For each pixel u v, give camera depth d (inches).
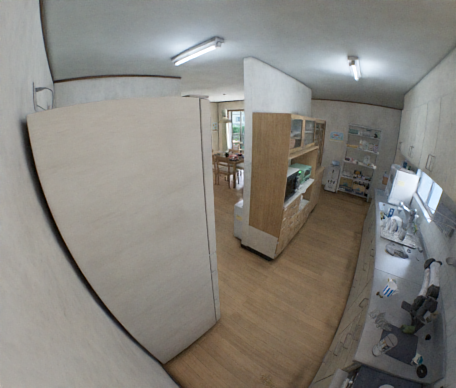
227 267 89.12
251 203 88.45
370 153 145.40
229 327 57.68
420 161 39.59
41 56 19.64
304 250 97.30
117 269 24.93
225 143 281.37
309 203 114.35
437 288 17.44
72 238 18.64
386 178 108.53
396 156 121.21
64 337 6.59
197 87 132.87
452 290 15.52
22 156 11.38
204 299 46.99
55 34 19.93
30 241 8.99
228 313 63.84
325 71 68.47
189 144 29.90
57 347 5.05
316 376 31.39
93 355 8.66
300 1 21.61
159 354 38.23
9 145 8.18
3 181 6.63
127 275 26.60
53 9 12.19
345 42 34.64
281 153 68.70
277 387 33.65
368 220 91.16
